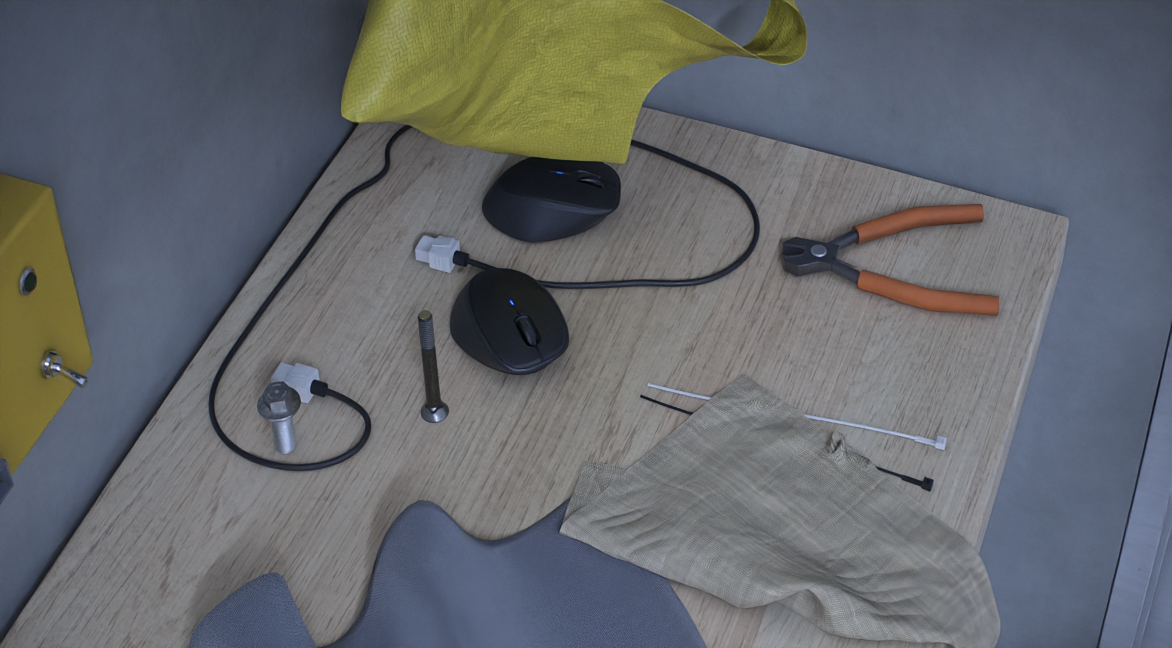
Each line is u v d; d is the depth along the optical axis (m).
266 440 1.207
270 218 1.361
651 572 1.130
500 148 1.250
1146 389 1.450
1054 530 1.582
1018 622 1.668
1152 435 1.479
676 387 1.234
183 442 1.207
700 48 1.237
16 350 0.996
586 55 1.225
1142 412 1.466
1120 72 1.285
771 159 1.387
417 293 1.296
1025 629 1.670
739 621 1.107
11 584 1.133
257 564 1.139
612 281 1.295
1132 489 1.520
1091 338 1.441
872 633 1.089
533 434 1.208
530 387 1.235
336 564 1.139
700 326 1.271
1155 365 1.432
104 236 1.150
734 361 1.249
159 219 1.210
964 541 1.143
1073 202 1.369
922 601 1.111
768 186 1.367
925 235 1.330
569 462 1.191
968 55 1.326
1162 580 1.792
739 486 1.173
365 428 1.206
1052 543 1.592
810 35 1.368
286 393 1.171
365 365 1.251
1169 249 1.361
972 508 1.162
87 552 1.146
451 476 1.185
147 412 1.252
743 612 1.112
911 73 1.355
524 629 1.082
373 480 1.183
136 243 1.189
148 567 1.138
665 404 1.221
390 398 1.230
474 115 1.197
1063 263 1.407
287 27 1.316
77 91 1.082
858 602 1.092
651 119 1.420
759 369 1.244
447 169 1.384
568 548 1.143
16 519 1.123
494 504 1.169
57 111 1.067
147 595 1.124
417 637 1.050
